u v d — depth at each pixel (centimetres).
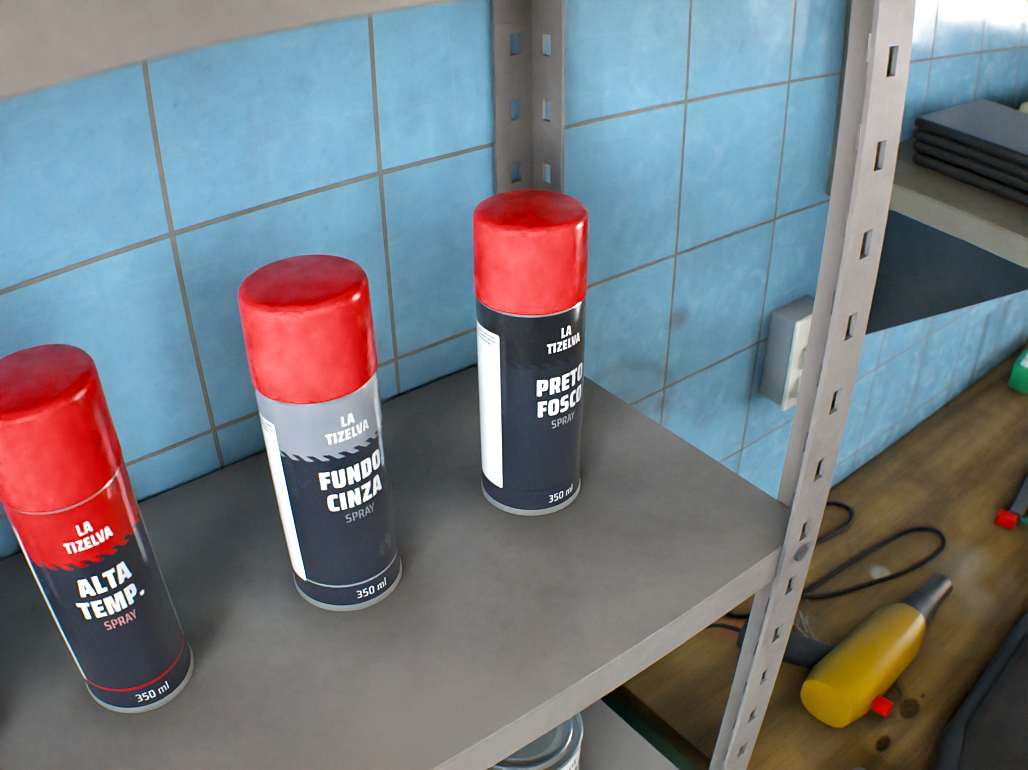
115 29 19.7
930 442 139.9
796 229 95.3
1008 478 131.3
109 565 40.2
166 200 52.6
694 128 78.3
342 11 23.2
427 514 59.3
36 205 47.4
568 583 54.0
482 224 49.5
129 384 56.5
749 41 77.6
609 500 60.2
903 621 99.6
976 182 88.2
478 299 53.1
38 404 35.0
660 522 58.3
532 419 54.9
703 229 85.4
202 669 48.2
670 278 85.6
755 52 78.8
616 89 70.7
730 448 106.8
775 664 65.0
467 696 47.0
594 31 66.6
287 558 55.9
